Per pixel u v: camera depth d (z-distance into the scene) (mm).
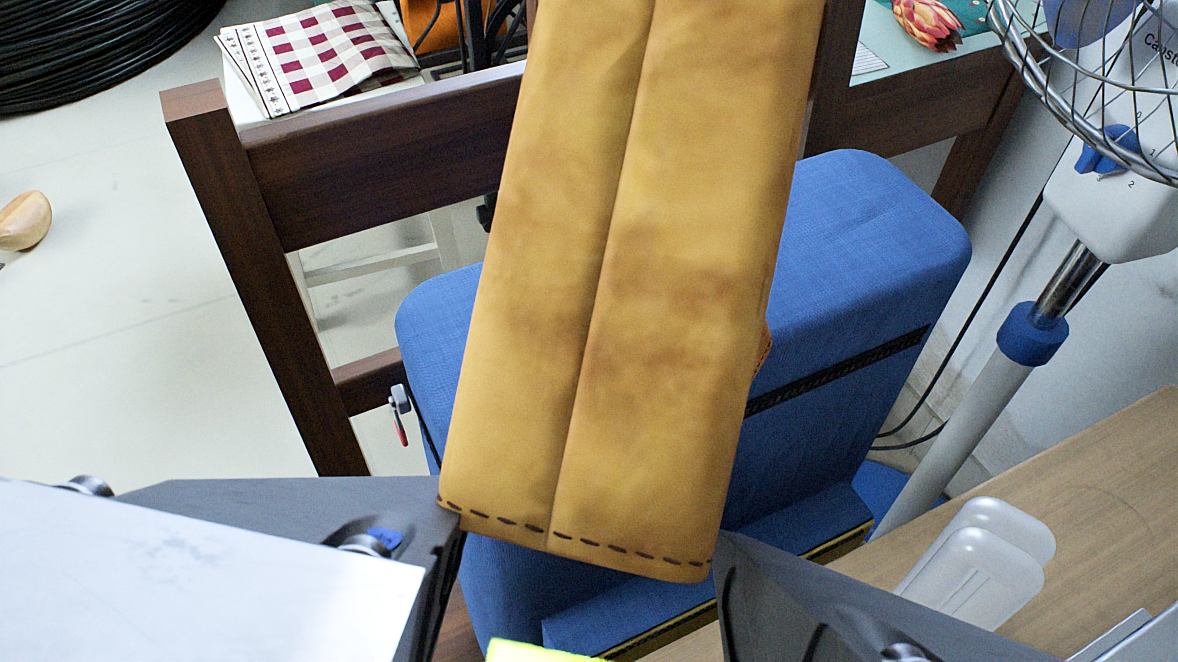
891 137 808
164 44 2001
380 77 1175
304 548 67
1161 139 506
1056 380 971
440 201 455
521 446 100
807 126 536
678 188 100
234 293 1497
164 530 65
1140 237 551
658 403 100
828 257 366
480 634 497
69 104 1903
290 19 1278
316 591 62
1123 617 359
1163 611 341
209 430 1296
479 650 637
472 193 461
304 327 456
